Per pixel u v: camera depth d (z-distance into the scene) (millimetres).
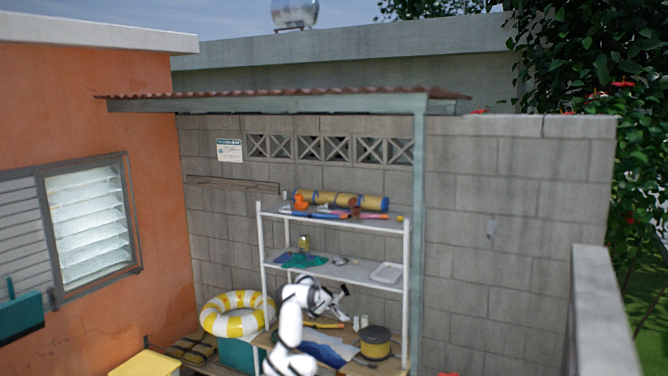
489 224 2214
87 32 2296
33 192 2232
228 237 3103
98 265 2662
